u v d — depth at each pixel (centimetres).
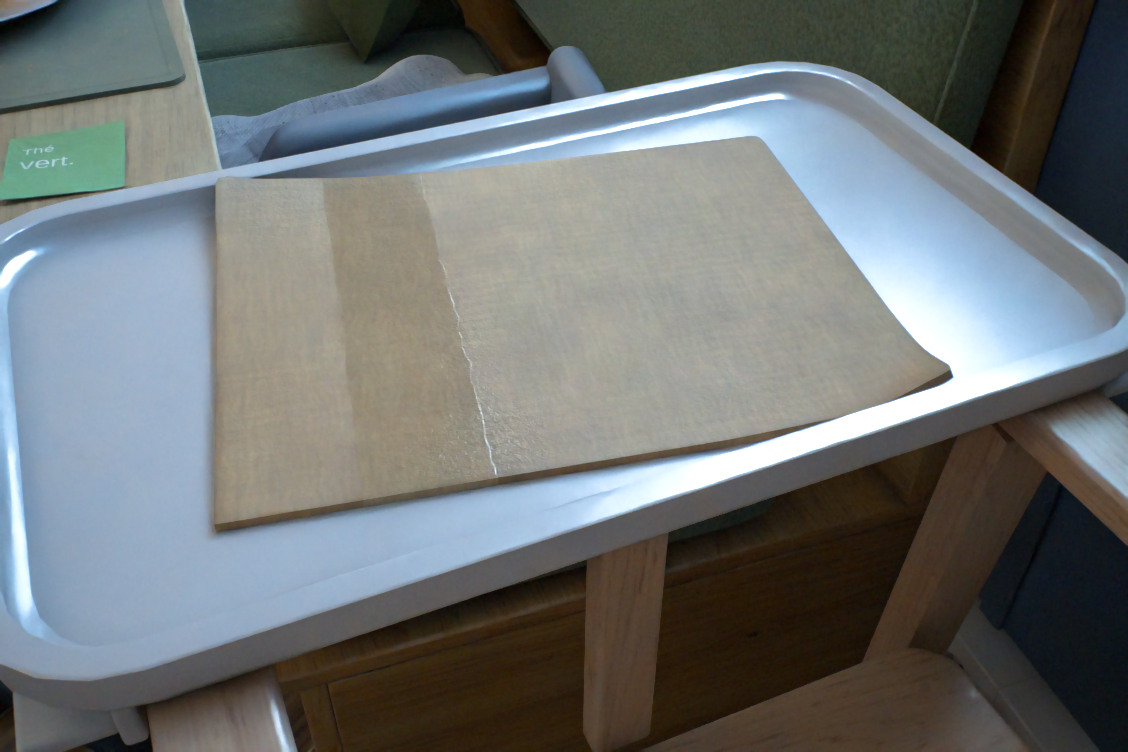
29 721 35.9
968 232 52.6
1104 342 44.1
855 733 56.8
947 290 49.1
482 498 39.7
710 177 55.7
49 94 66.2
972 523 51.6
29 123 64.2
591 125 59.8
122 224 52.6
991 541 54.5
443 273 49.4
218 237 50.9
